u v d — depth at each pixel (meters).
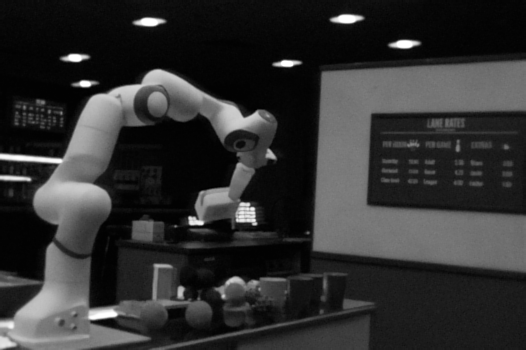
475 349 4.247
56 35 8.497
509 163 4.184
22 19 7.705
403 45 8.007
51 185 1.987
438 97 4.442
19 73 11.703
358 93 4.742
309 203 11.623
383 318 4.572
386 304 4.565
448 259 4.365
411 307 4.473
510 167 4.180
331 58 9.034
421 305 4.439
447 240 4.373
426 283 4.427
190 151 12.105
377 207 4.634
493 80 4.262
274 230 11.128
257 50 8.774
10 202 8.952
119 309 2.401
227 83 11.613
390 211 4.583
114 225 10.006
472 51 8.177
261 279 2.625
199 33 7.979
